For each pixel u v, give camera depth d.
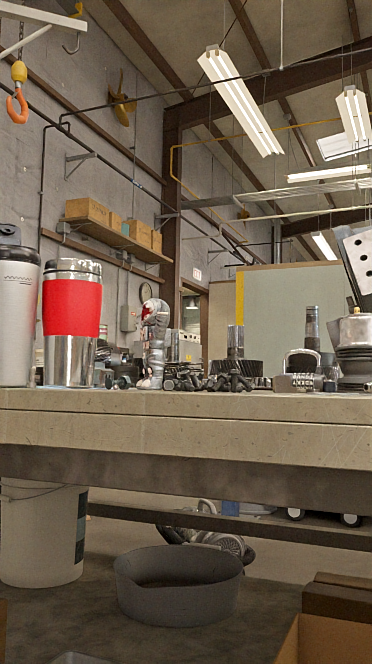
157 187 7.530
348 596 1.429
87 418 0.600
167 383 0.681
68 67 5.647
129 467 0.685
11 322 0.710
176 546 1.786
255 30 6.600
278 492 0.609
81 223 5.440
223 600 1.469
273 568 2.521
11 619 1.457
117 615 1.495
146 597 1.418
